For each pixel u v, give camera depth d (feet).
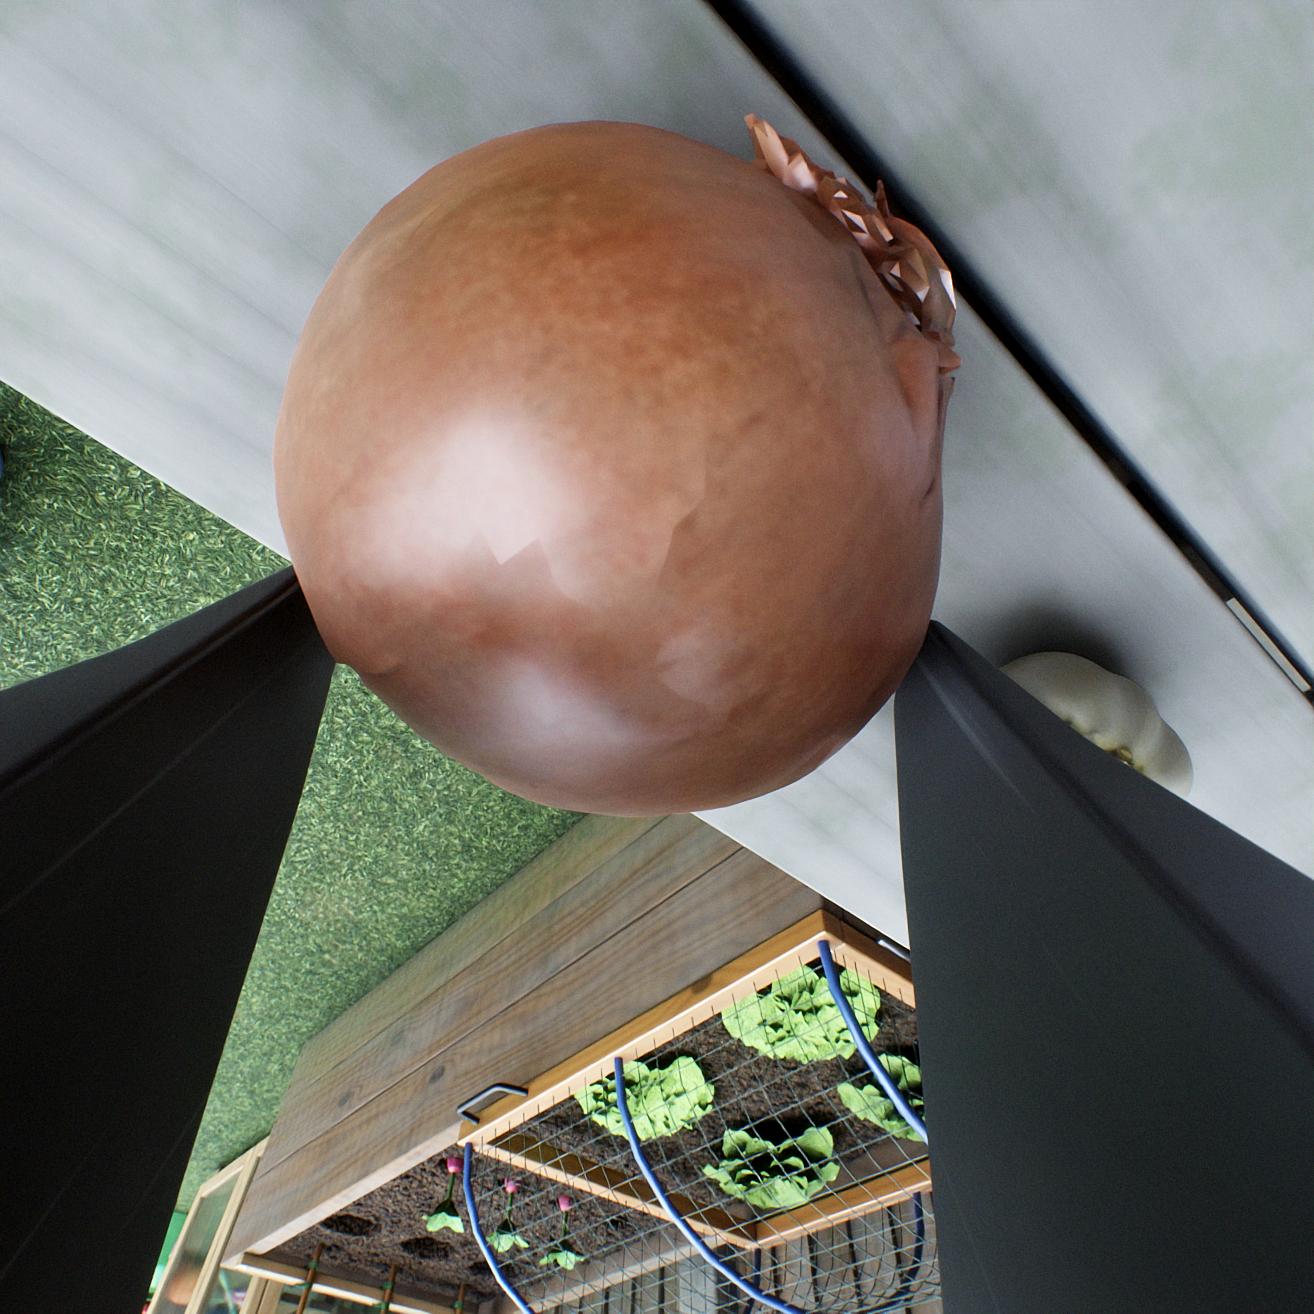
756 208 0.204
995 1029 0.228
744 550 0.192
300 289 0.379
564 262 0.187
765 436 0.189
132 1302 0.223
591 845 4.386
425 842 4.853
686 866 3.558
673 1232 4.903
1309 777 0.555
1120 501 0.435
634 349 0.183
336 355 0.209
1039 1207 0.202
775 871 3.071
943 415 0.263
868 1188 4.078
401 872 5.029
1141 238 0.359
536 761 0.229
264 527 0.456
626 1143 4.198
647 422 0.182
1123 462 0.470
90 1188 0.198
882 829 0.596
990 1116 0.227
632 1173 4.453
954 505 0.439
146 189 0.356
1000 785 0.235
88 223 0.364
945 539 0.451
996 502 0.437
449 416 0.188
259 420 0.418
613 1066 3.256
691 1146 4.234
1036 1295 0.200
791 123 0.336
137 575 3.755
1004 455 0.421
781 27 0.318
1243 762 0.548
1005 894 0.228
